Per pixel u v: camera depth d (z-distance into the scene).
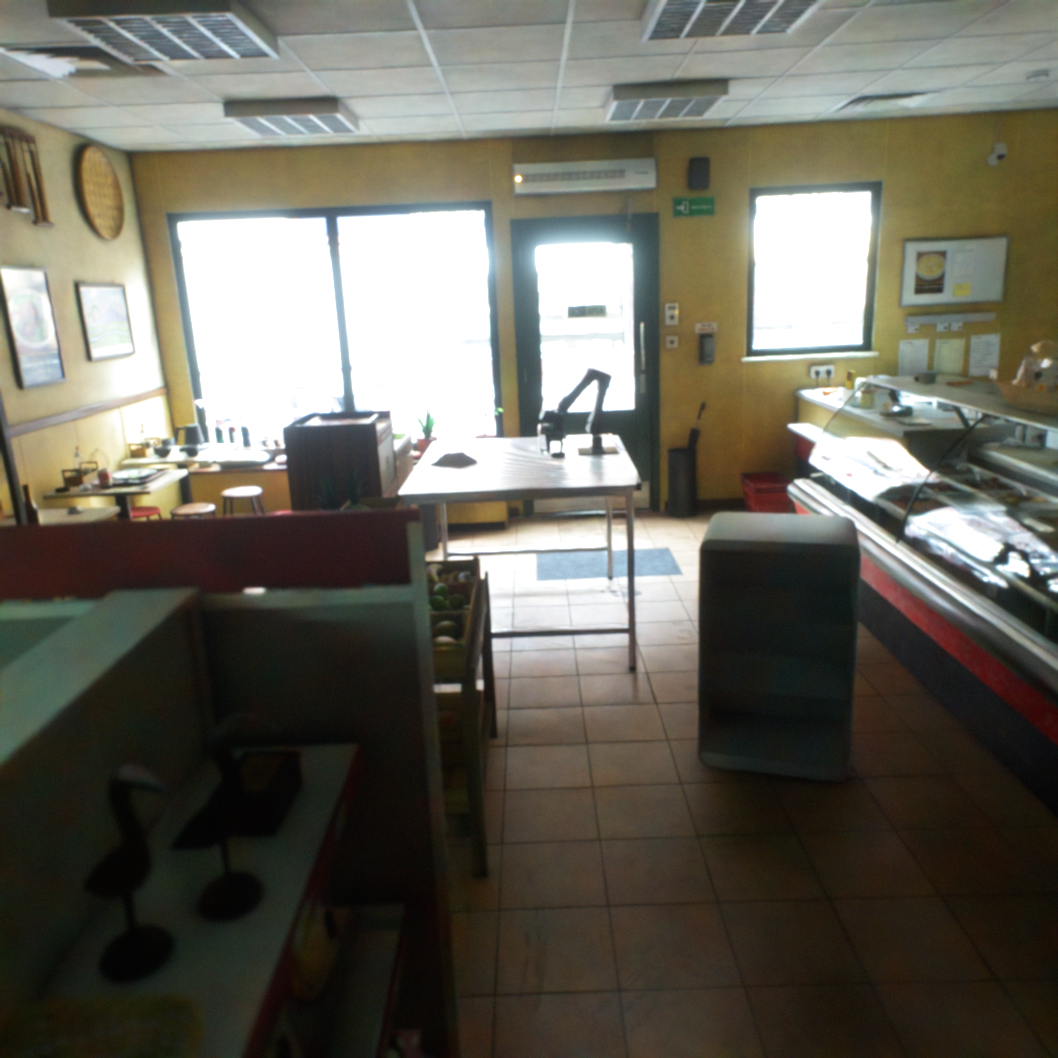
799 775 3.155
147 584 1.341
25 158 4.999
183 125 5.400
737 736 3.361
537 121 5.739
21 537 1.321
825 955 2.354
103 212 5.849
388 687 1.374
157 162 6.303
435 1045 1.548
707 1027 2.145
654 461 6.854
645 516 6.831
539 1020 2.184
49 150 5.252
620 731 3.560
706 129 6.256
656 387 6.707
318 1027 1.217
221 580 1.340
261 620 1.345
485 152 6.290
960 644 3.048
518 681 4.053
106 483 4.963
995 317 6.563
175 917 1.008
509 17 3.541
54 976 0.931
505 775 3.279
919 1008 2.179
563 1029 2.156
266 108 4.826
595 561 5.752
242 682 1.371
